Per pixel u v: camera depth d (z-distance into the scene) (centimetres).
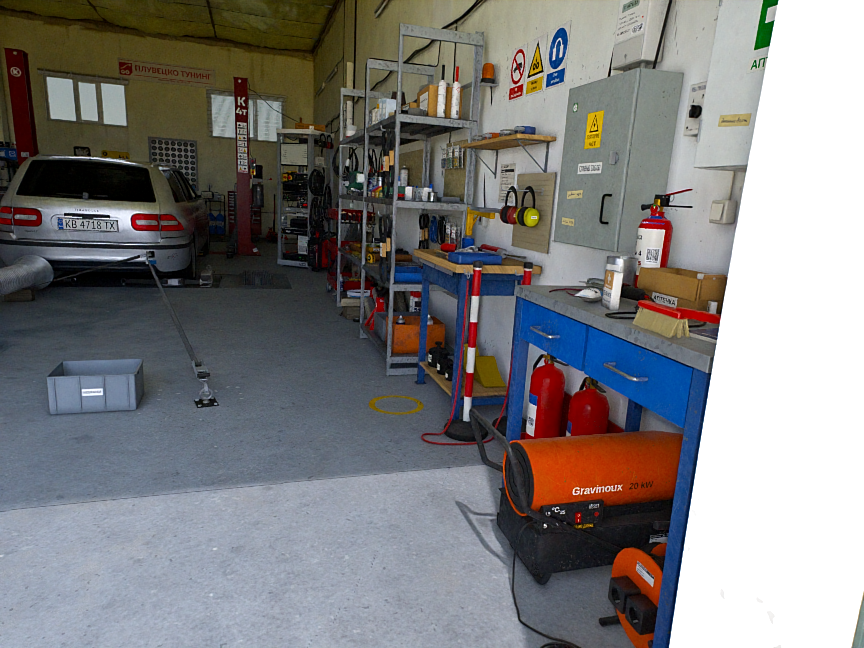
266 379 371.6
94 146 1257.7
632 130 215.7
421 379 379.6
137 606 169.4
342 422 309.2
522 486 169.4
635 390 142.0
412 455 274.6
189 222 689.5
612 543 187.2
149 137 1281.3
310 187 855.6
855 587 52.4
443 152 418.3
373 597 177.5
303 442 282.2
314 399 340.8
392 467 261.5
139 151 1282.9
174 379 362.4
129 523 209.3
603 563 187.9
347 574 187.3
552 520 175.4
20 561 187.0
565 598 182.1
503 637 164.6
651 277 179.0
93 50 1220.6
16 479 235.9
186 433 285.6
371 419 315.4
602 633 168.6
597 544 182.4
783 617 59.3
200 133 1308.3
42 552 191.7
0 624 161.3
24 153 915.8
